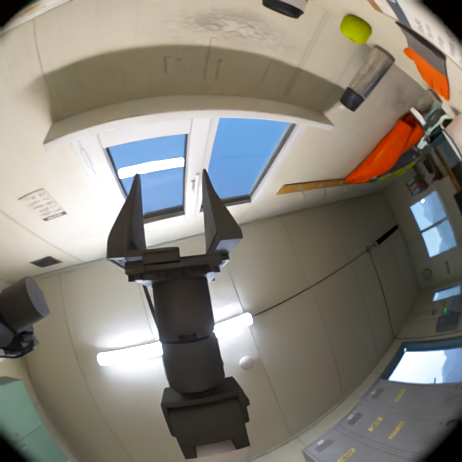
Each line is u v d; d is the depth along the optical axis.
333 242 1.825
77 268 1.131
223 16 0.197
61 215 0.587
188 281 0.146
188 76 0.339
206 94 0.406
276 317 1.361
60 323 0.912
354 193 2.051
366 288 1.700
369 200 2.433
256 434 0.868
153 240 1.261
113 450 0.502
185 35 0.228
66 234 0.729
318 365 1.238
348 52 0.290
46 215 0.531
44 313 0.128
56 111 0.246
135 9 0.125
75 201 0.571
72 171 0.443
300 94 0.475
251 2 0.163
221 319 1.268
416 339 1.115
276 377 1.143
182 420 0.096
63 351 0.825
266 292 1.431
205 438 0.086
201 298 0.147
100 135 0.368
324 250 1.747
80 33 0.114
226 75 0.365
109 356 0.892
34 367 0.625
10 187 0.307
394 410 0.374
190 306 0.137
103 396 0.775
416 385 0.410
